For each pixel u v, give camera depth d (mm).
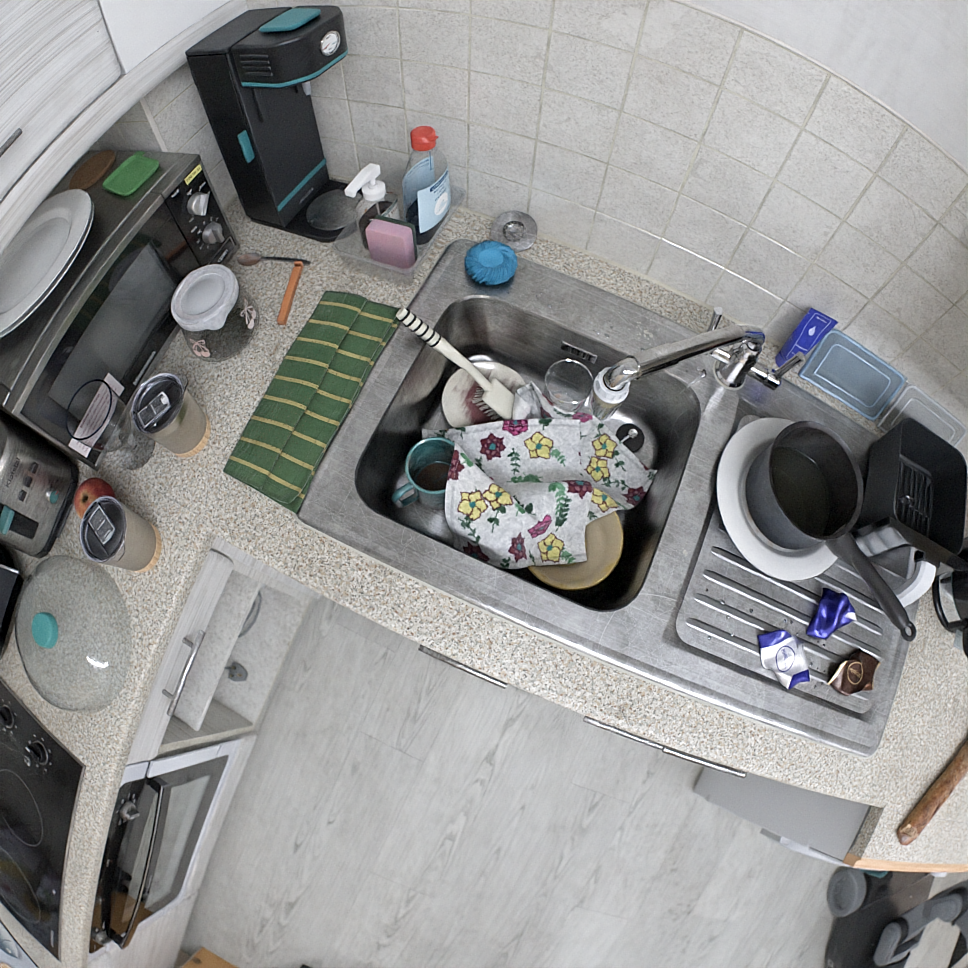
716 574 732
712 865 1404
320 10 461
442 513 889
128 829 727
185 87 587
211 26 480
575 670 693
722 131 525
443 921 1345
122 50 376
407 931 1329
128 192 578
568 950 1321
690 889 1381
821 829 802
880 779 648
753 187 582
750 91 447
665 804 1464
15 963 371
